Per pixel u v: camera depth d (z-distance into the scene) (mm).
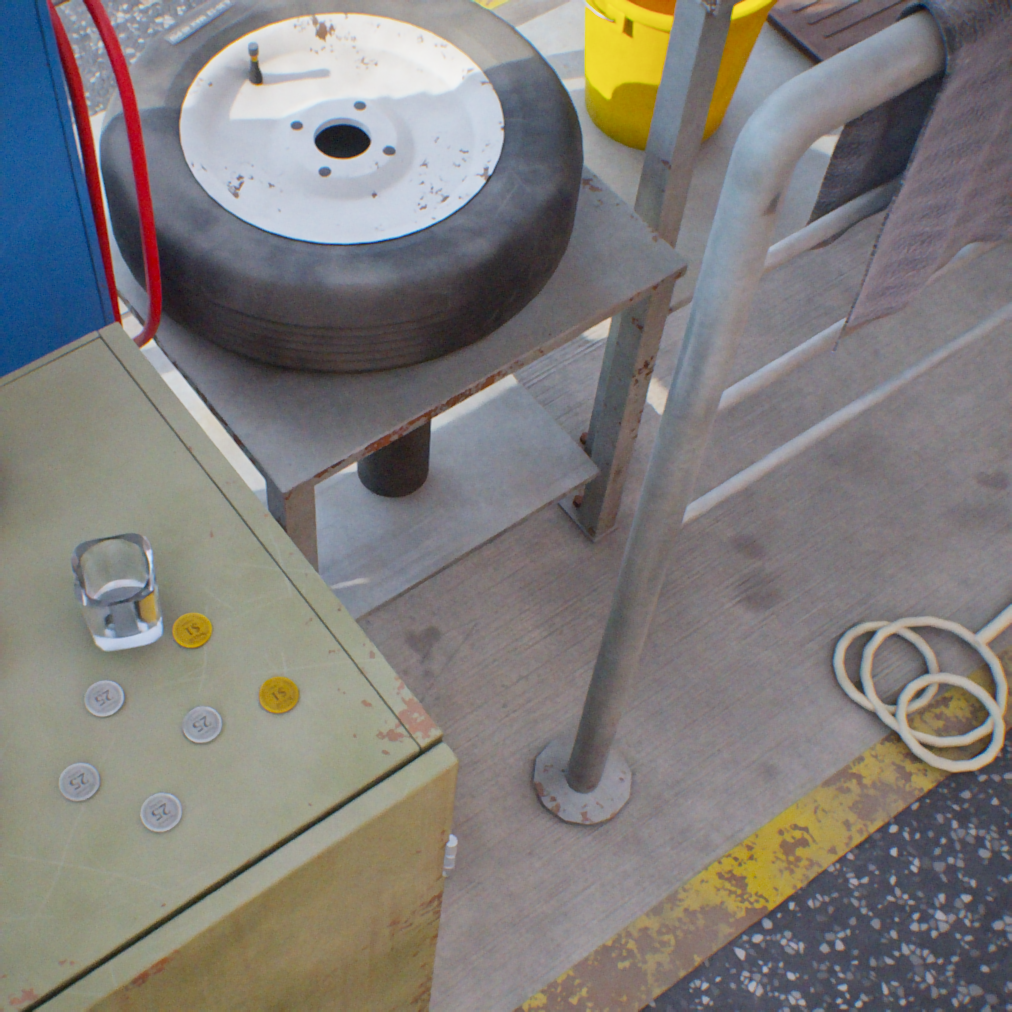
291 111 1611
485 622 1989
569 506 2082
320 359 1492
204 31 1616
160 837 919
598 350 2229
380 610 1994
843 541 2069
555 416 2165
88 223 1270
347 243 1479
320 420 1511
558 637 1981
